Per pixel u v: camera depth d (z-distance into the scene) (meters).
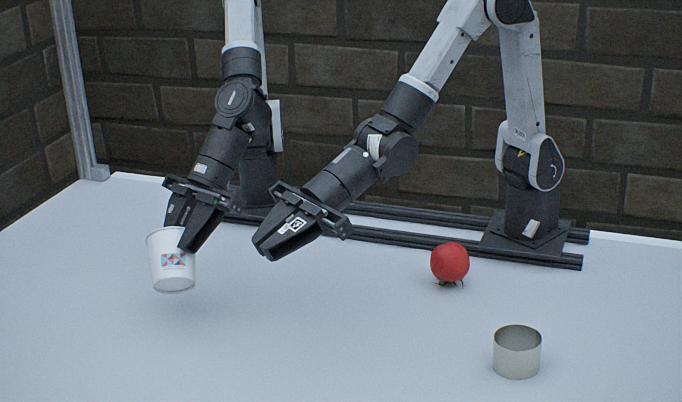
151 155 2.958
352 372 1.114
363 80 2.554
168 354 1.170
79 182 1.728
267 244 1.082
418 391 1.071
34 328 1.242
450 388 1.072
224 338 1.200
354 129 2.636
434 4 2.376
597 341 1.143
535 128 1.270
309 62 2.592
